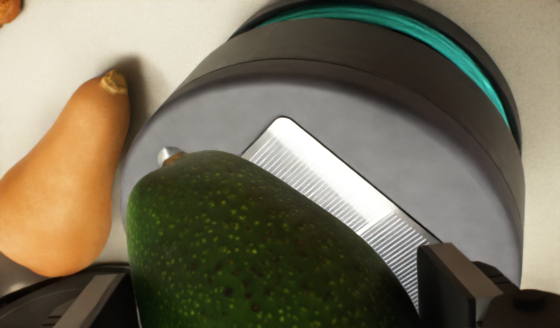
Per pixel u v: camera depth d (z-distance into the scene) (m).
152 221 0.135
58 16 0.313
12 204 0.321
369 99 0.189
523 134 0.274
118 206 0.381
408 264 0.221
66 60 0.328
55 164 0.314
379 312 0.120
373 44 0.211
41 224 0.319
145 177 0.145
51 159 0.315
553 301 0.094
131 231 0.139
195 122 0.213
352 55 0.204
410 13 0.242
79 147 0.310
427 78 0.205
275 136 0.207
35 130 0.366
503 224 0.199
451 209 0.202
